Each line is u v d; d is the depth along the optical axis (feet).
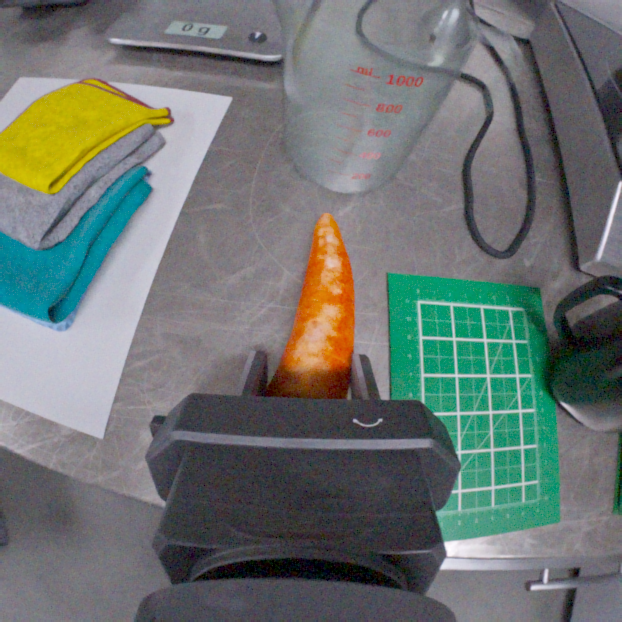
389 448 0.394
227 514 0.310
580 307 0.904
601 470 0.752
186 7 1.067
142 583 2.806
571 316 0.890
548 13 1.173
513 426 0.761
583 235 0.912
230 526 0.293
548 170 1.070
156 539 0.288
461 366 0.796
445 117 1.082
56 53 1.028
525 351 0.827
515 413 0.772
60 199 0.694
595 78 0.938
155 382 0.720
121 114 0.848
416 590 0.311
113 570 2.806
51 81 0.971
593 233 0.869
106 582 2.751
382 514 0.315
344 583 0.205
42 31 1.073
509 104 1.164
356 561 0.259
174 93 0.987
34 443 0.639
